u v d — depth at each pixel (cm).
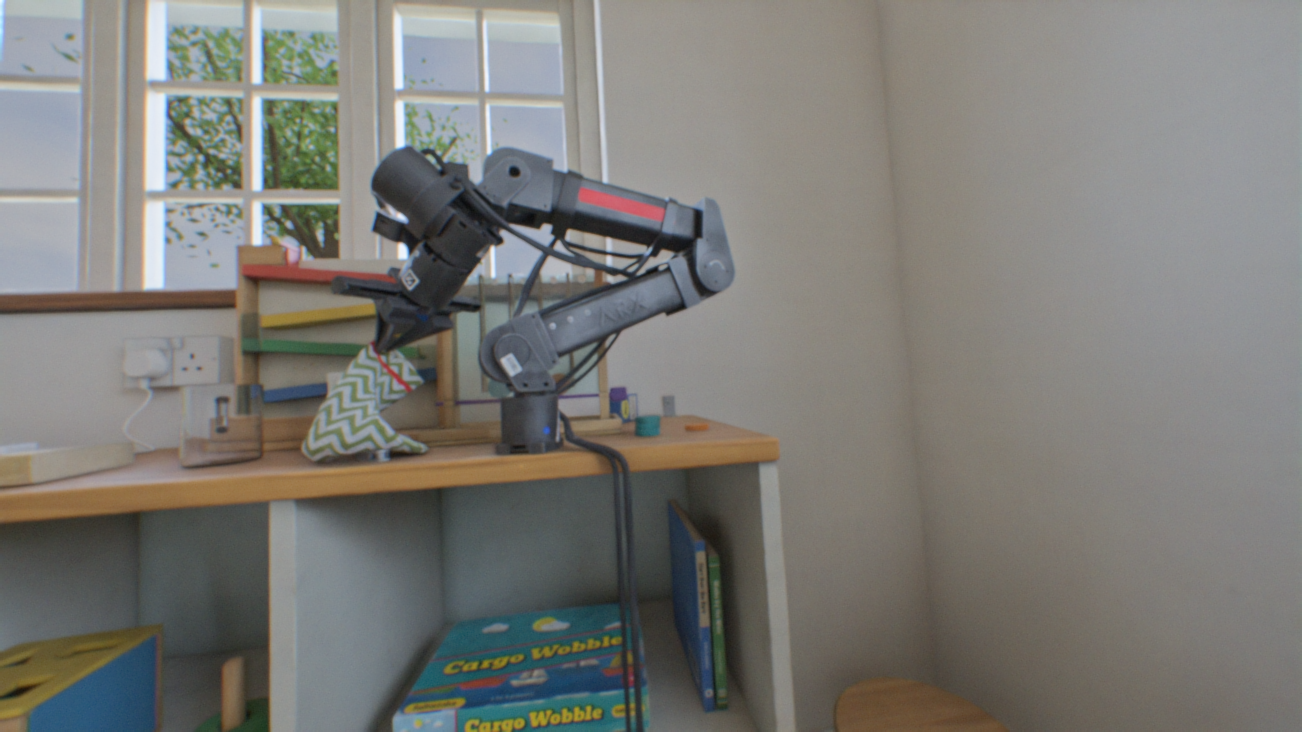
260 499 37.6
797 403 88.3
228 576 70.6
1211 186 46.1
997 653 74.1
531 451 41.8
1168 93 49.2
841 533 87.7
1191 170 47.6
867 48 95.6
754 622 48.2
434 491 72.6
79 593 61.1
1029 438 66.8
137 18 97.5
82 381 72.1
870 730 63.9
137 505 36.4
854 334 90.9
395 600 57.4
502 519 76.7
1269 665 43.6
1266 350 42.9
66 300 70.4
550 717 44.8
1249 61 43.1
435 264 42.0
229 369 74.0
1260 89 42.5
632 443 45.6
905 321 92.1
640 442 46.0
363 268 68.5
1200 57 46.5
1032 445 66.4
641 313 48.3
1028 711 69.0
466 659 52.4
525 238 42.8
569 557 77.8
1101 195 56.0
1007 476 70.7
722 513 58.9
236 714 46.1
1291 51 40.5
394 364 50.1
